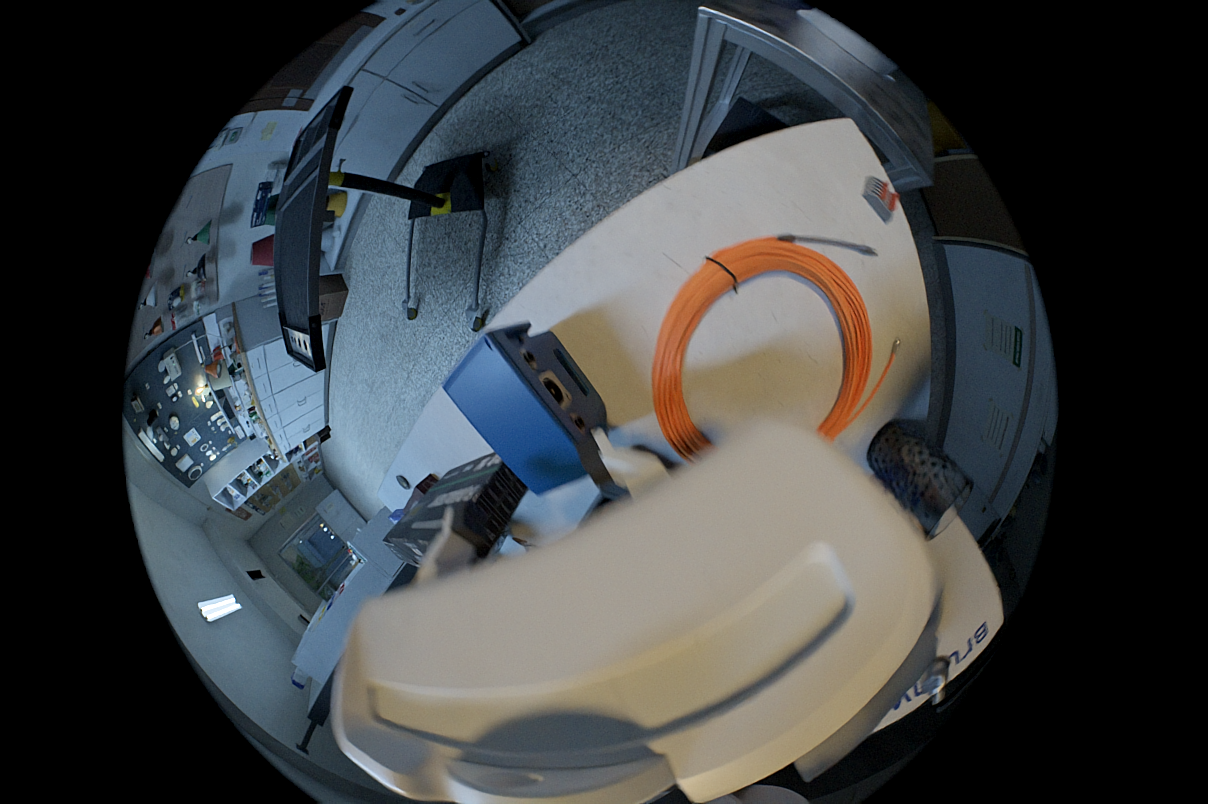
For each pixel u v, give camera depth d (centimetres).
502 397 11.9
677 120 39.8
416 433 31.4
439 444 31.0
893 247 6.6
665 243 14.2
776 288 13.5
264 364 64.6
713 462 5.6
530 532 36.6
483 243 74.1
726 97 22.0
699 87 11.8
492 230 76.1
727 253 12.3
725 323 16.1
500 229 75.5
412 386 128.8
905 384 11.7
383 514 137.9
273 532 187.4
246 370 48.7
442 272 88.7
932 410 50.6
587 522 5.9
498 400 12.0
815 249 10.7
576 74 30.7
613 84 33.2
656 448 23.1
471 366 11.4
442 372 117.5
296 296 28.4
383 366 127.2
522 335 14.9
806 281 12.3
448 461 32.4
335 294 92.8
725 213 11.8
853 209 7.1
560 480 13.9
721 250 12.7
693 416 20.6
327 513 310.4
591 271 16.5
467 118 44.6
